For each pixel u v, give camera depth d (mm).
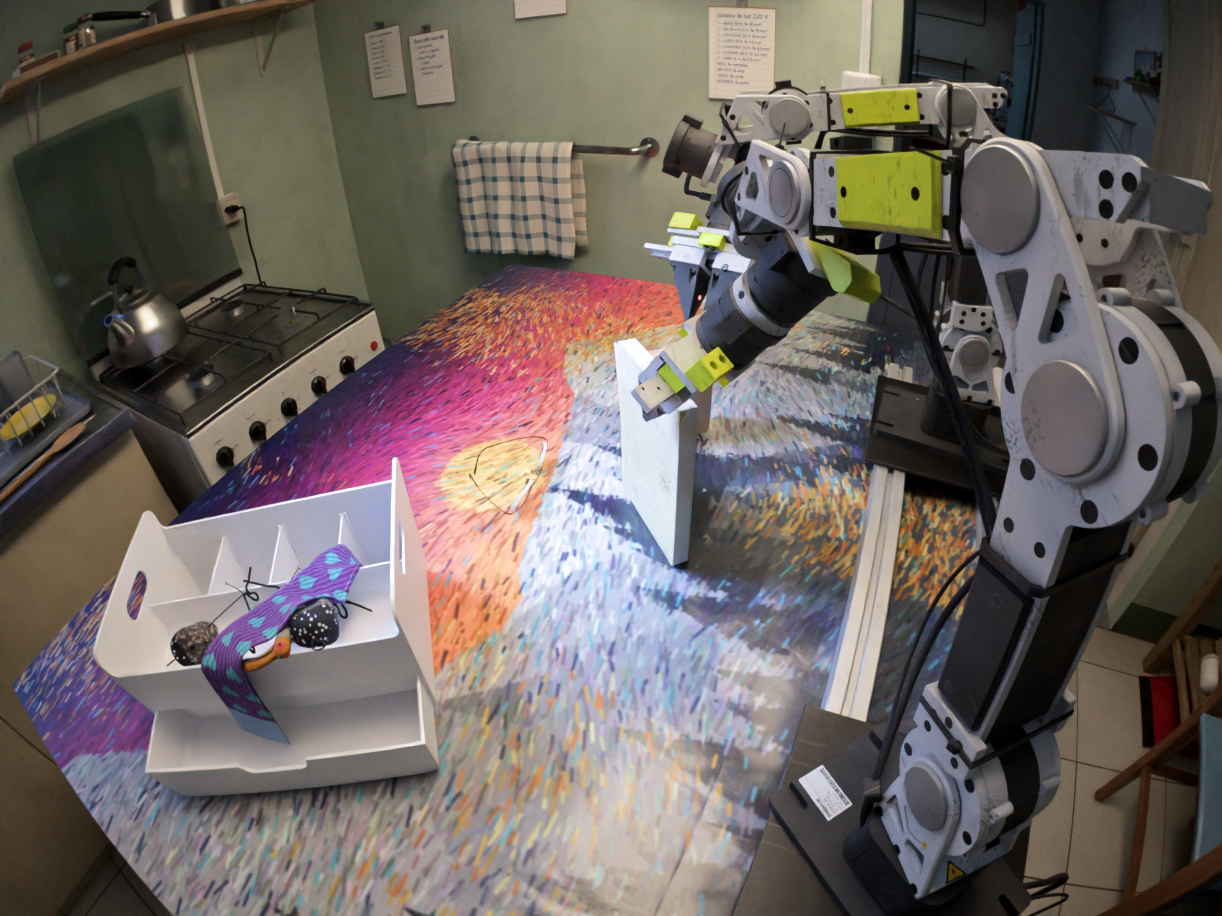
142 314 1025
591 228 1446
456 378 1013
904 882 298
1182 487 150
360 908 393
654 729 525
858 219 279
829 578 648
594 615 629
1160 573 1175
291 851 426
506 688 564
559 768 499
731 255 609
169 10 851
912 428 760
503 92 1301
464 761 504
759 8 940
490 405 943
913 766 289
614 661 584
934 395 713
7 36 571
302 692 480
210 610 522
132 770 465
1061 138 3315
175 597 554
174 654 432
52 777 793
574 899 406
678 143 607
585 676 572
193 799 452
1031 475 201
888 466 723
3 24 537
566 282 1312
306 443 894
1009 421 210
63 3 664
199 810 445
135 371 1125
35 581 765
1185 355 138
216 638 437
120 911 858
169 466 1075
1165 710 1110
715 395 936
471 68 1289
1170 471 139
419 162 1539
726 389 948
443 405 951
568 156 1261
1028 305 180
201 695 452
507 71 1260
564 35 1147
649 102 1176
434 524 744
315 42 1391
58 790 804
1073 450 168
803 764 442
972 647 242
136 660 452
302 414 960
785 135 562
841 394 928
